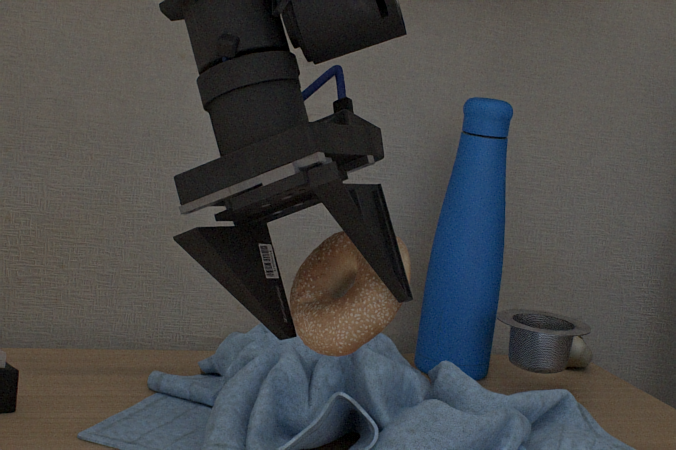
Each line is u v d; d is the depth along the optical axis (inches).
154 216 50.81
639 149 57.80
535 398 43.83
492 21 54.10
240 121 32.20
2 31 47.46
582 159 56.90
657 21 56.81
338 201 31.18
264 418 41.14
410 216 54.60
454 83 54.07
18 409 42.72
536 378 53.45
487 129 50.40
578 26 55.53
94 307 50.71
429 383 46.37
